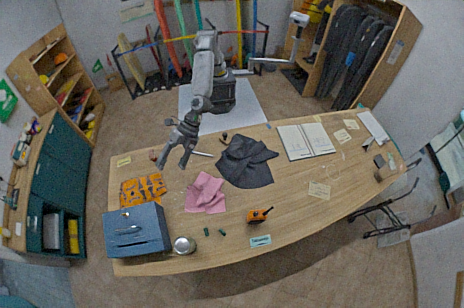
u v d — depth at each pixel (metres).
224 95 0.935
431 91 0.716
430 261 0.628
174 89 2.456
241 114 1.013
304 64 2.211
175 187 0.687
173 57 2.124
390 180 0.698
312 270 1.188
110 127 2.050
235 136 0.815
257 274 1.202
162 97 2.356
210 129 0.947
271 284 1.145
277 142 0.819
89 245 1.199
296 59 2.284
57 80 1.325
